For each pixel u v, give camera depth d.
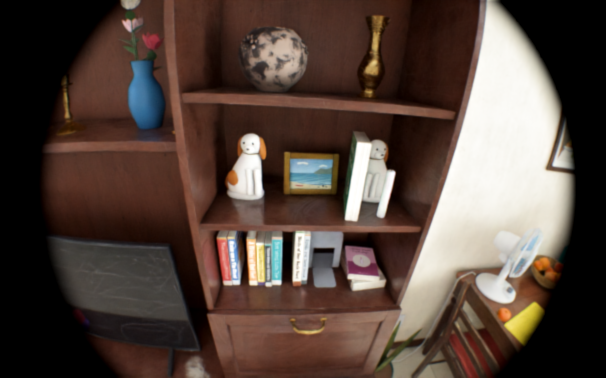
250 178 0.652
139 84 0.524
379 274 0.804
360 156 0.541
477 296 0.898
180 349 0.872
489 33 0.732
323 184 0.740
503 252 1.019
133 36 0.479
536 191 1.057
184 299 0.750
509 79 0.809
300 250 0.716
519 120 0.886
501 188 1.028
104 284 0.698
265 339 0.729
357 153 0.539
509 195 1.051
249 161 0.640
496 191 1.033
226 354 0.757
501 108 0.859
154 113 0.564
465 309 1.429
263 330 0.711
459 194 1.022
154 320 0.786
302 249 0.714
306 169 0.721
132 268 0.673
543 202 1.095
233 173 0.653
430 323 1.454
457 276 1.192
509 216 1.109
